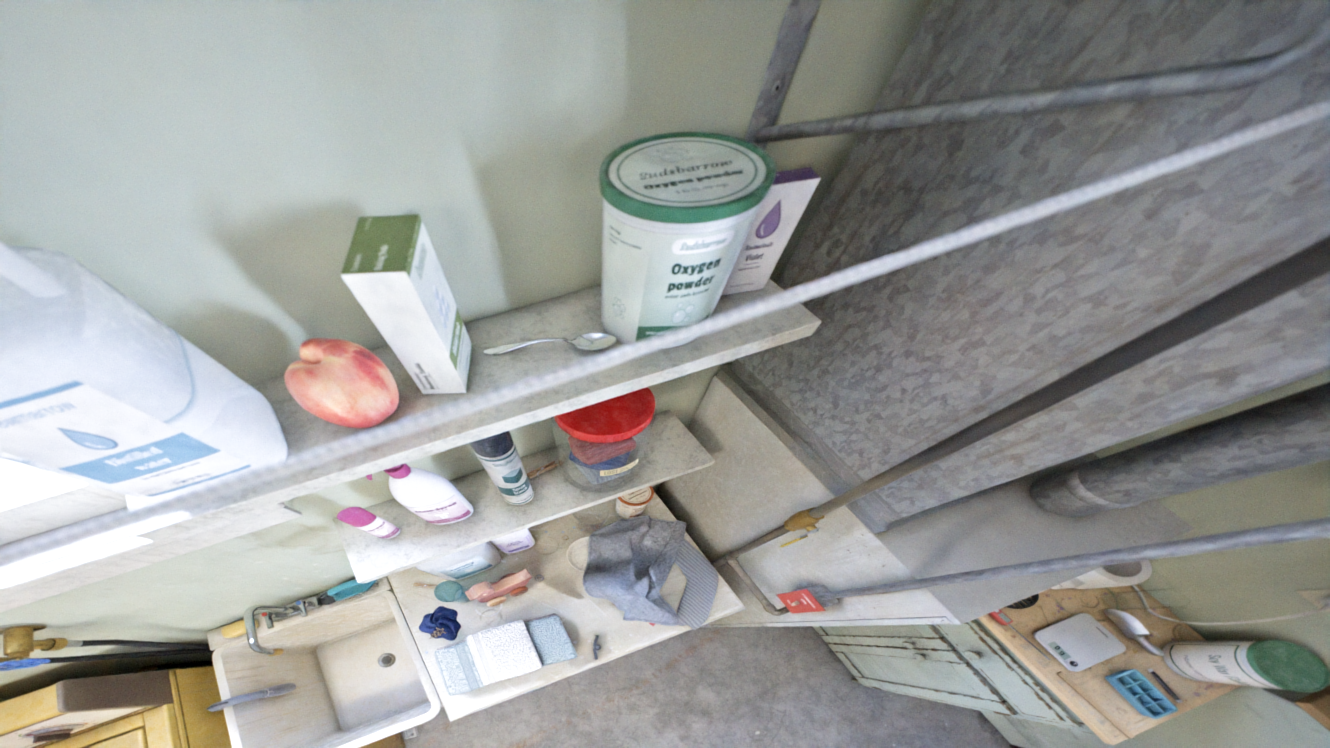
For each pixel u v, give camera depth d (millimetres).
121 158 215
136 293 275
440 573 849
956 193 300
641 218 253
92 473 262
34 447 229
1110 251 253
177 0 177
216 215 251
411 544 647
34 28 172
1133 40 210
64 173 213
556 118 265
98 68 187
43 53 178
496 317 393
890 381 419
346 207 271
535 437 658
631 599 761
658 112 283
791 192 303
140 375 224
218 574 724
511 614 934
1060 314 286
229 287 292
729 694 1661
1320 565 712
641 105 275
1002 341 322
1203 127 207
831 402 498
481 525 655
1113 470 466
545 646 843
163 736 841
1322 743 826
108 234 242
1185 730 1024
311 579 913
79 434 231
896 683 1356
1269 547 751
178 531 331
